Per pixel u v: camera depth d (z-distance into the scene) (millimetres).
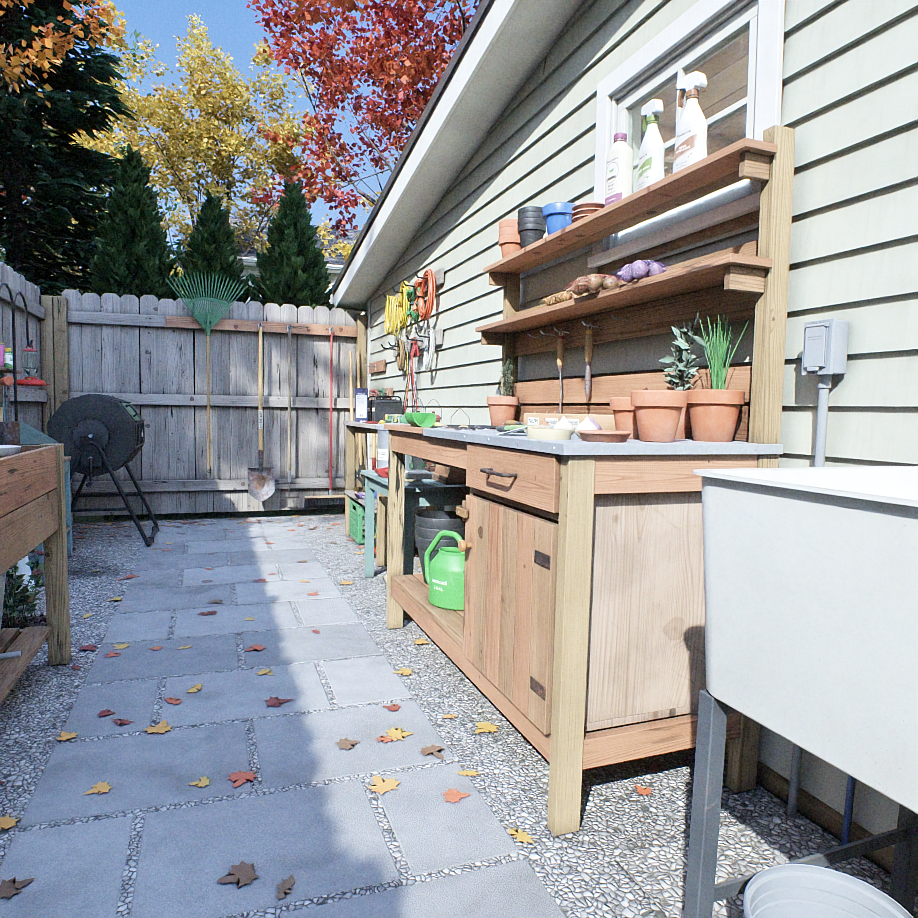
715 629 973
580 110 2488
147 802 1552
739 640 928
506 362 2929
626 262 2235
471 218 3549
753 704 909
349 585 3553
